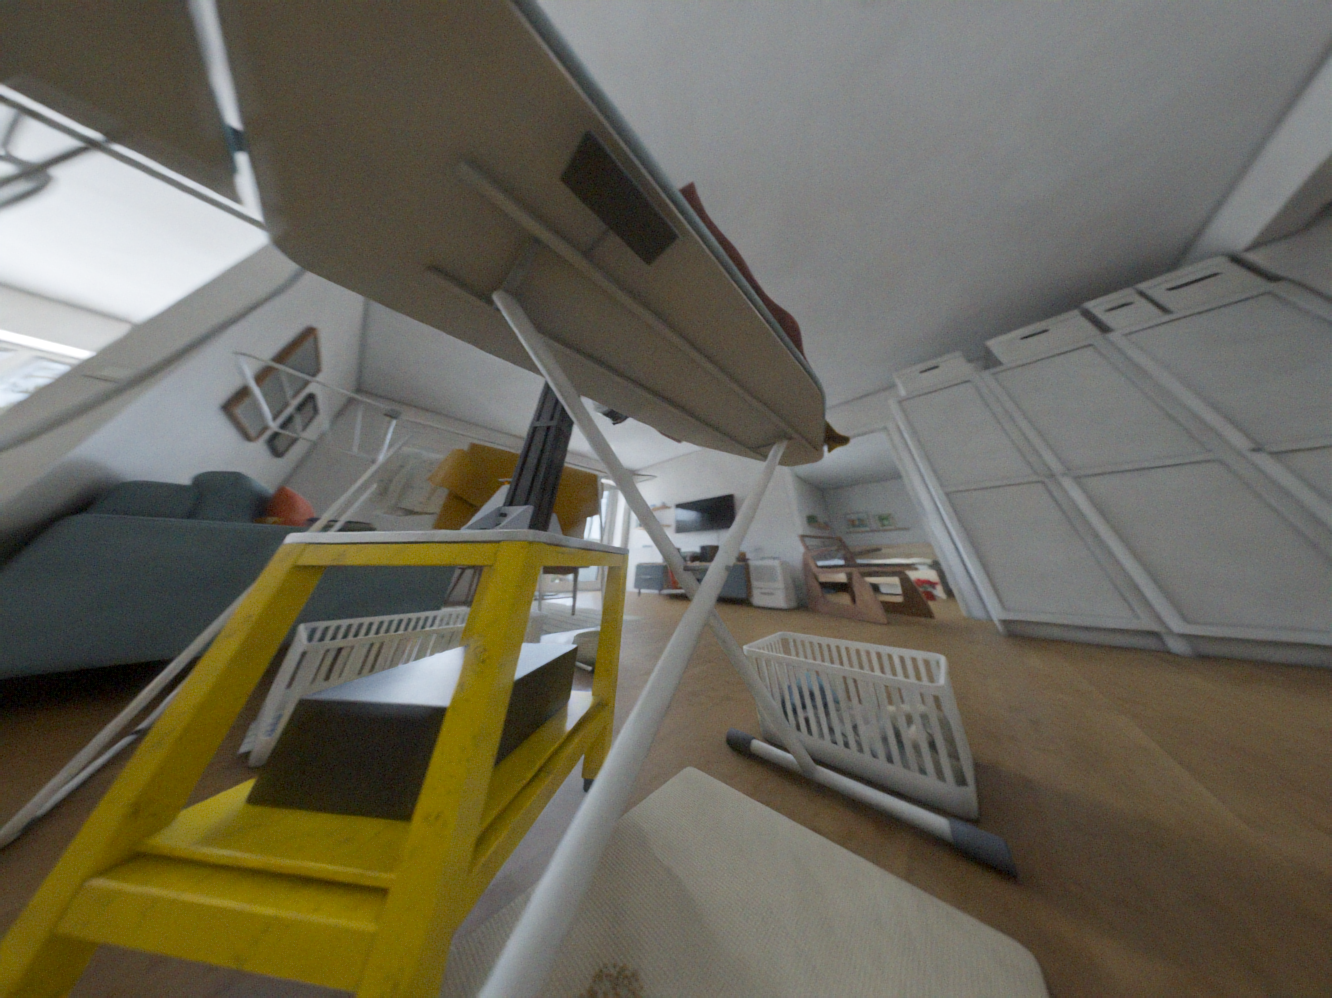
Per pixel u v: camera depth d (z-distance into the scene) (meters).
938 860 0.336
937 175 1.279
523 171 0.246
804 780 0.462
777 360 0.472
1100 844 0.356
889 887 0.304
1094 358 1.575
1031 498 1.531
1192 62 0.992
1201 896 0.299
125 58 0.197
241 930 0.189
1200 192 1.336
